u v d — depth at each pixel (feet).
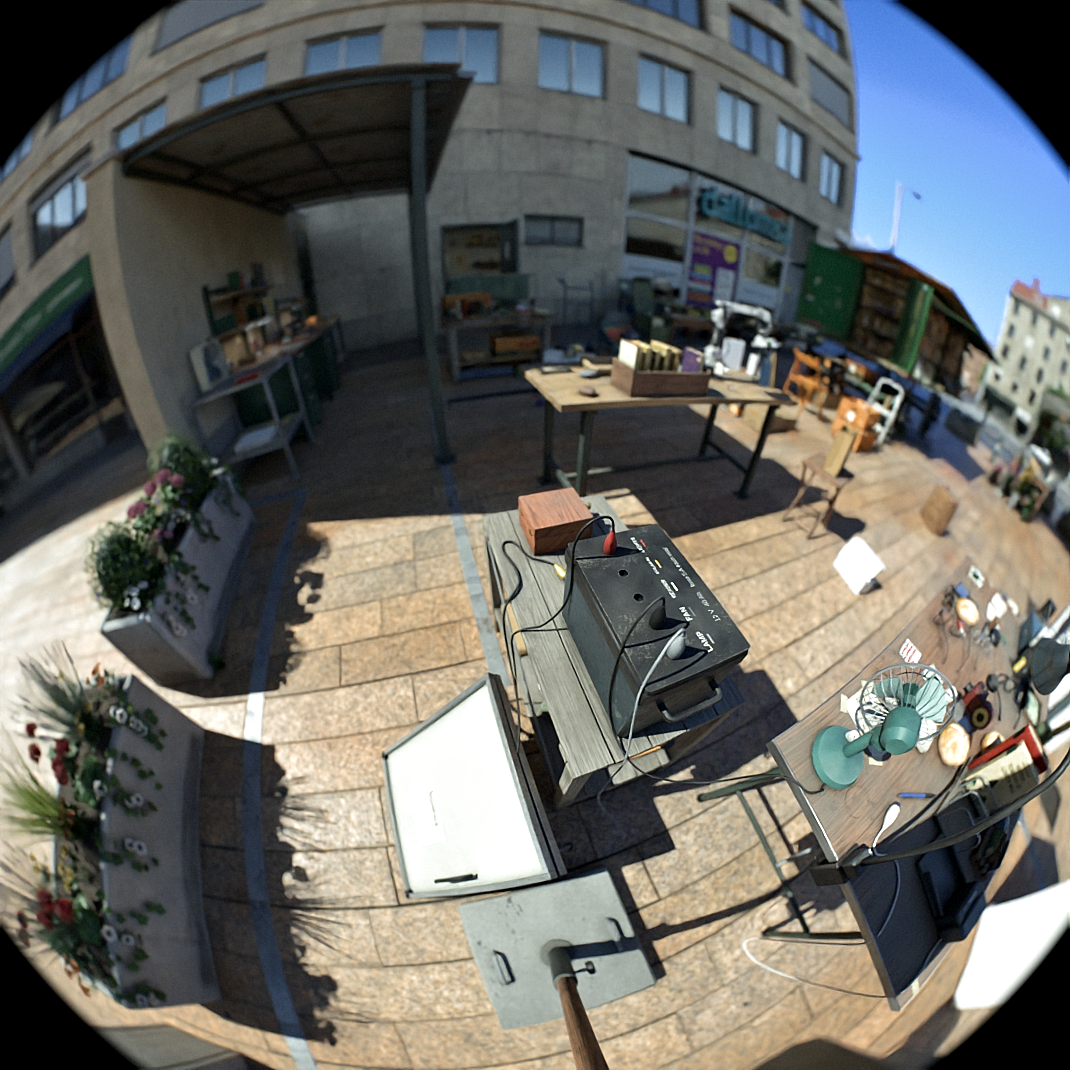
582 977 1.798
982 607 2.075
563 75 9.656
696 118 12.013
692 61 8.125
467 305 11.182
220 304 6.493
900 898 0.676
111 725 1.886
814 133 11.472
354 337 18.460
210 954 1.183
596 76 9.813
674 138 13.323
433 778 2.927
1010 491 10.525
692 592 2.045
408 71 2.429
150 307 3.656
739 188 16.694
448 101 3.570
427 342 6.440
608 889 2.508
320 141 4.165
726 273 22.168
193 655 3.716
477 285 11.801
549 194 15.596
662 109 11.798
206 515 4.718
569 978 1.350
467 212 15.364
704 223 26.866
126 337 3.327
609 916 2.290
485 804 2.420
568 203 16.228
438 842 2.546
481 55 7.811
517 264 15.773
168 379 4.785
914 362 8.870
